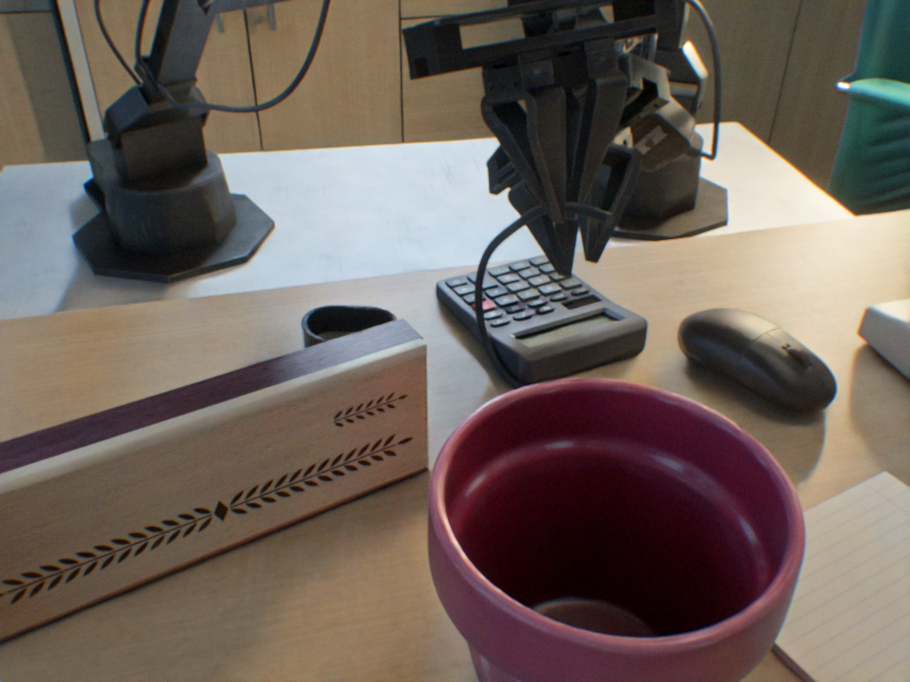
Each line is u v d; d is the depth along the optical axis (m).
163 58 0.802
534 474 0.402
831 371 0.579
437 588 0.331
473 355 0.626
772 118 1.998
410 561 0.469
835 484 0.520
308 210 1.056
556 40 0.448
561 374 0.599
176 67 0.825
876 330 0.620
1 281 0.913
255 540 0.481
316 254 0.966
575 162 0.483
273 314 0.669
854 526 0.485
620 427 0.399
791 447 0.547
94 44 1.567
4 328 0.651
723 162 1.180
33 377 0.602
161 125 0.913
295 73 1.680
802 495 0.513
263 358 0.621
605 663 0.282
